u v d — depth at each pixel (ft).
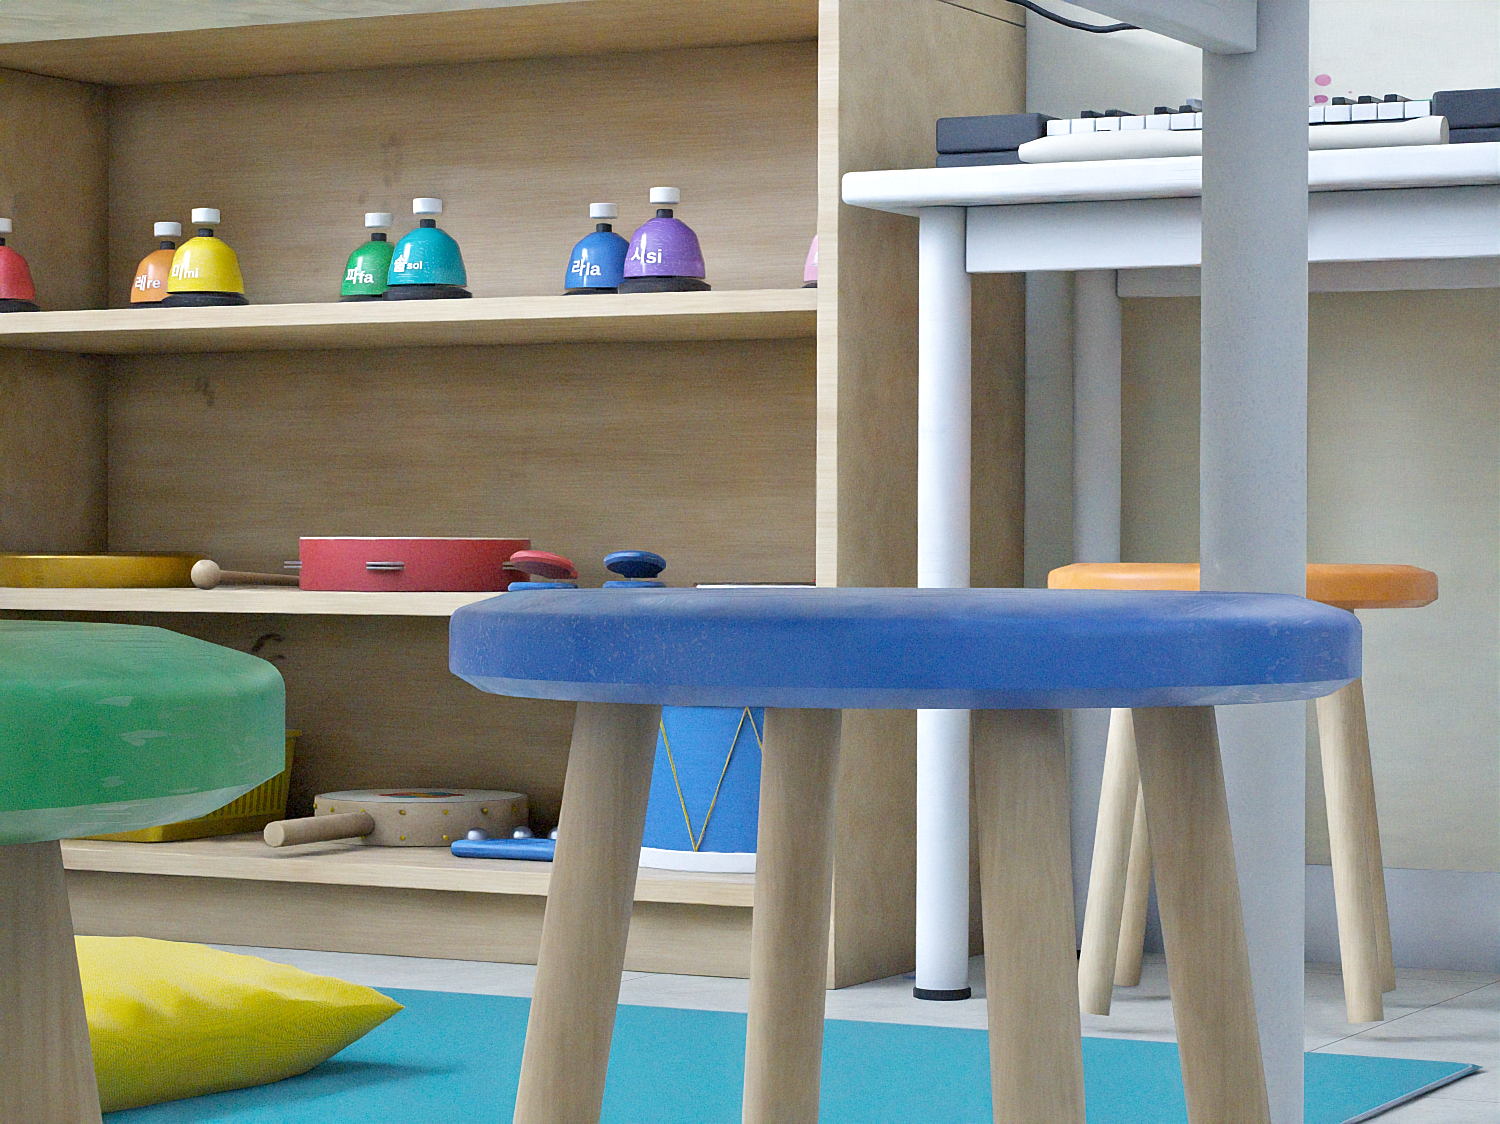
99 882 10.464
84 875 10.488
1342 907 8.393
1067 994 3.387
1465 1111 7.352
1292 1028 4.523
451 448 11.177
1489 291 9.745
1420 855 9.840
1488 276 9.502
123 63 11.177
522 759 11.069
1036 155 8.926
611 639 3.373
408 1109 7.218
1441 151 8.356
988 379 10.112
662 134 10.837
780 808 4.000
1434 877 9.793
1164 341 10.165
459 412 11.164
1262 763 4.502
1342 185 8.527
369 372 11.311
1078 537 9.993
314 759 11.412
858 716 9.398
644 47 10.766
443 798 10.663
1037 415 10.341
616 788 3.596
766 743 4.010
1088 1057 7.991
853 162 9.348
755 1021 4.051
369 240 11.309
